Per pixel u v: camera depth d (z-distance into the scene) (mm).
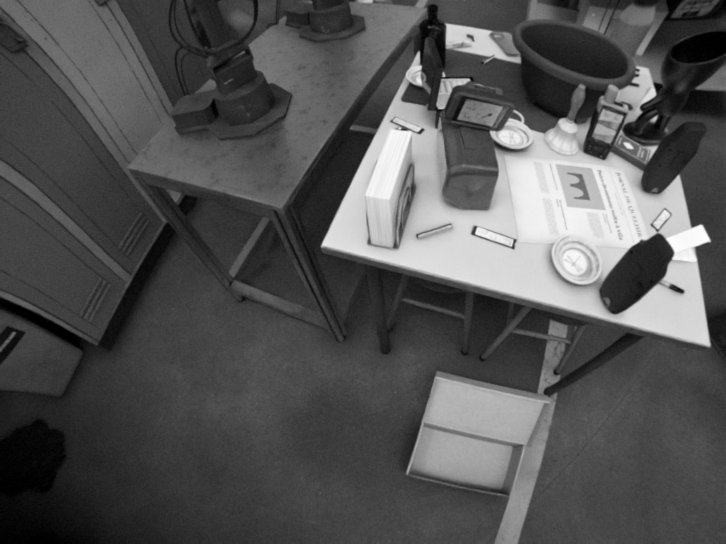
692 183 1527
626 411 1057
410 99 820
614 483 945
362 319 1360
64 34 866
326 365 1285
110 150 1151
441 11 2622
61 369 1258
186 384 1286
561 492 963
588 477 971
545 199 643
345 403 1212
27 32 799
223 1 1660
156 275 1551
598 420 1063
